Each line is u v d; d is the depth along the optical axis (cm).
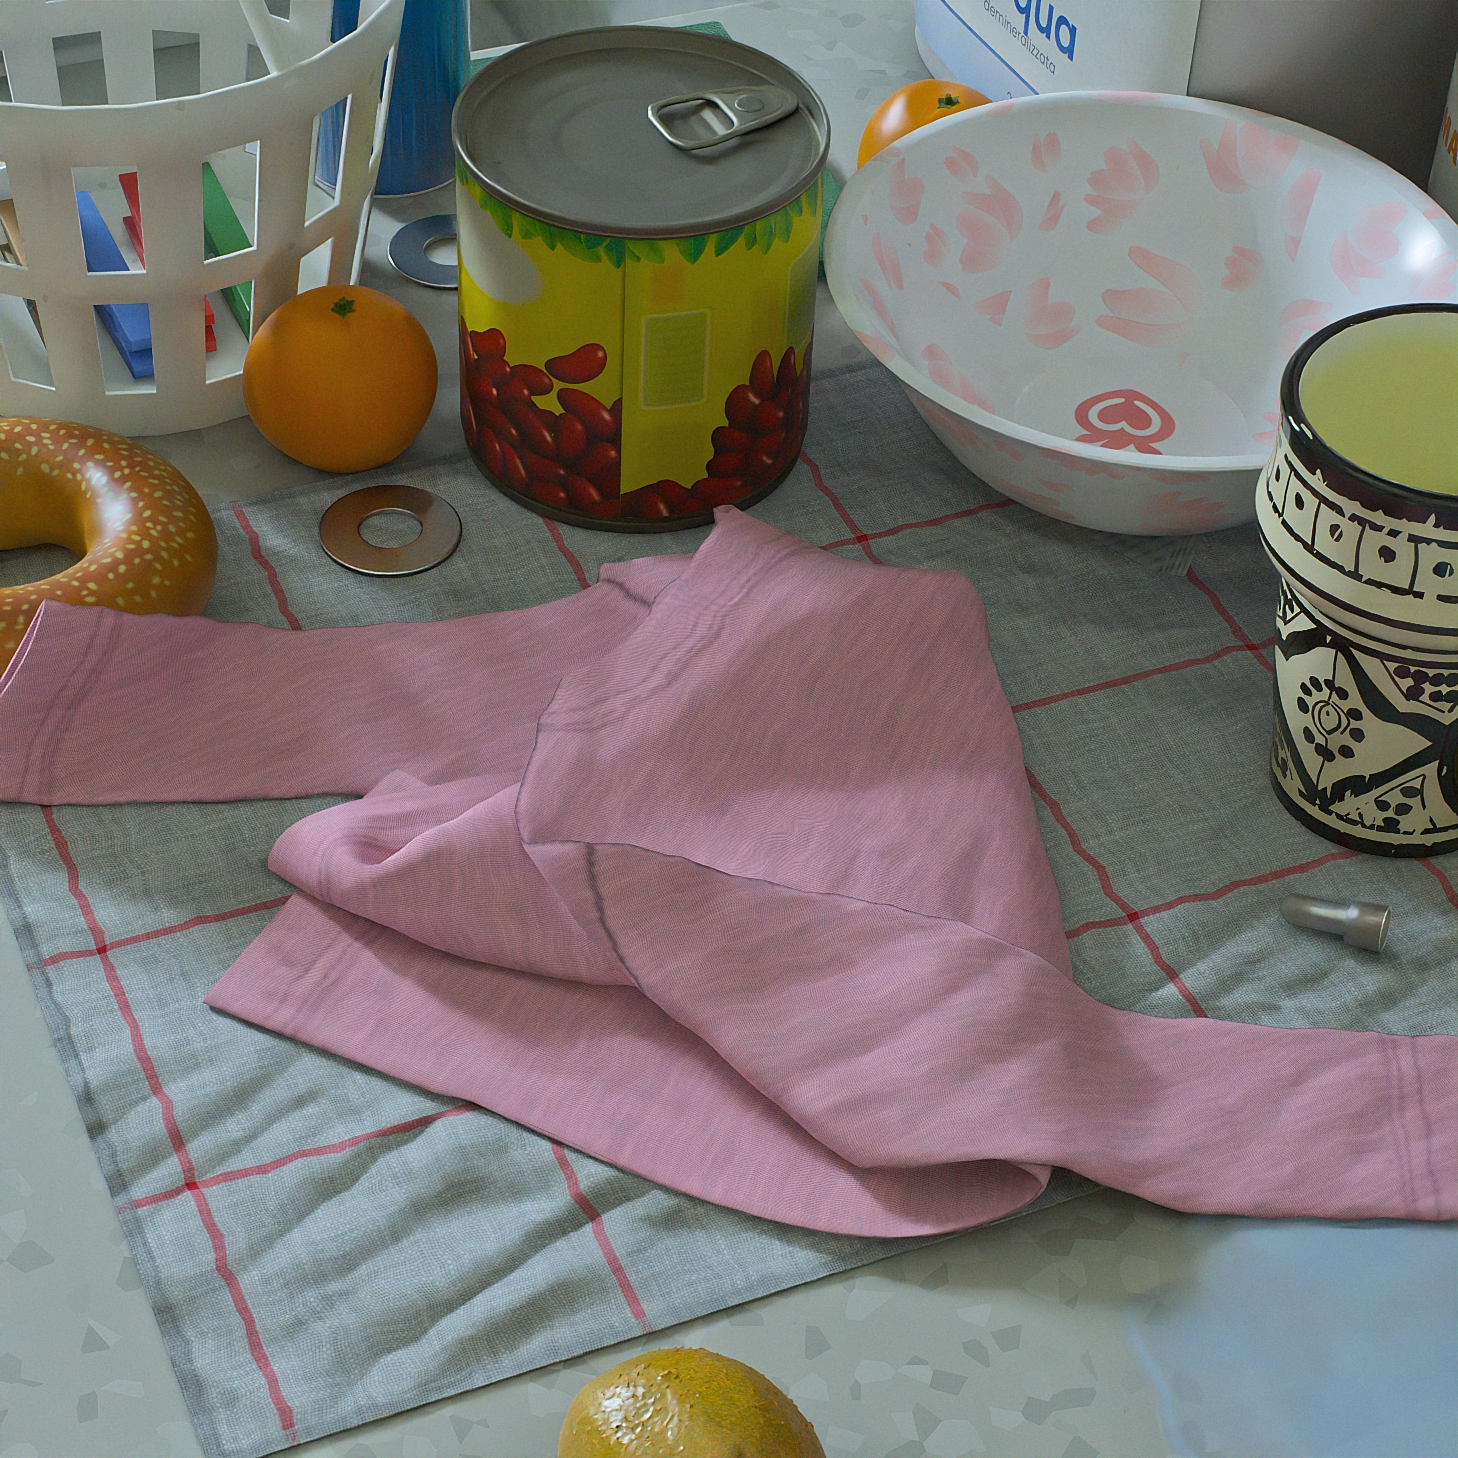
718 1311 67.7
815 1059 70.7
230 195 97.7
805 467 89.1
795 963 72.2
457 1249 68.5
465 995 73.6
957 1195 69.8
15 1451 64.5
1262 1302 68.5
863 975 72.1
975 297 90.5
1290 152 90.6
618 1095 71.6
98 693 78.6
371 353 85.0
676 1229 69.2
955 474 89.1
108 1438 64.8
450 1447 65.0
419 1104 71.5
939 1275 68.7
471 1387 65.9
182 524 81.2
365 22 83.5
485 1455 64.8
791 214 82.0
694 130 84.2
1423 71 94.2
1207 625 84.8
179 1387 65.8
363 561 85.0
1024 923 74.1
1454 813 77.3
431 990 73.7
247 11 81.4
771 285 82.8
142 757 79.0
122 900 75.8
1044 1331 67.7
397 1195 69.6
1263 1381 66.9
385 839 75.7
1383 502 70.6
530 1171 70.2
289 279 87.2
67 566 84.7
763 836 75.1
